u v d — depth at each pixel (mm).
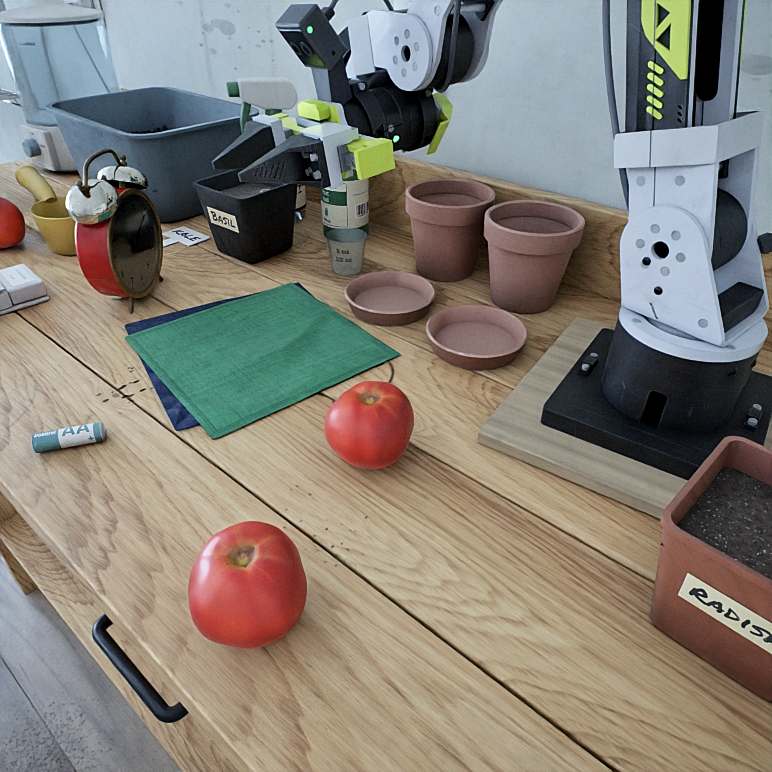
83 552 374
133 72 1105
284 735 288
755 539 296
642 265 399
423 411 487
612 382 446
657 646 324
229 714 296
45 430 469
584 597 348
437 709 297
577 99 603
